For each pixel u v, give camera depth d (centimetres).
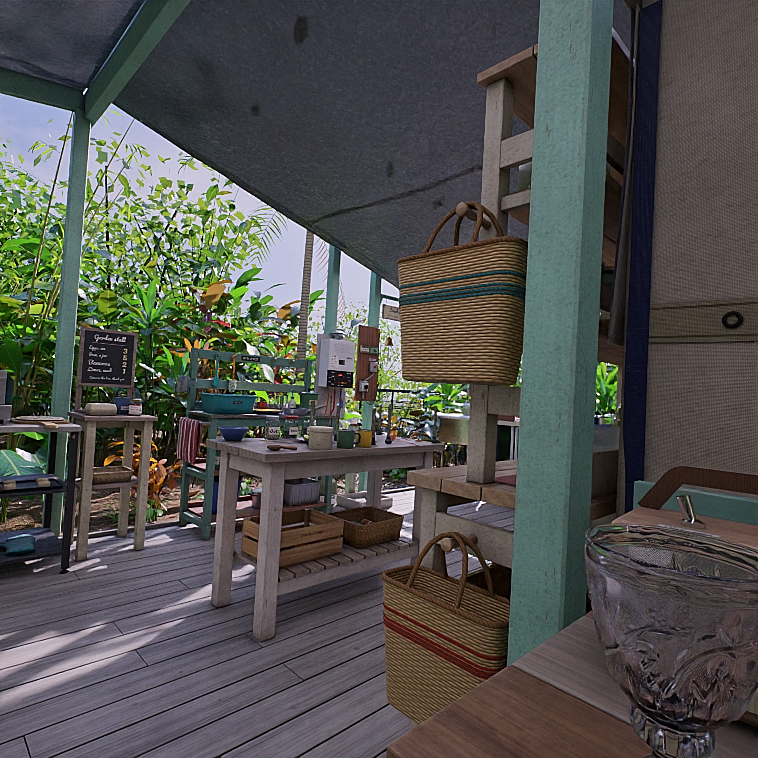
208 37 252.4
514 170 293.3
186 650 195.1
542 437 75.8
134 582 256.8
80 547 282.2
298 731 152.9
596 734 33.0
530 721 33.9
